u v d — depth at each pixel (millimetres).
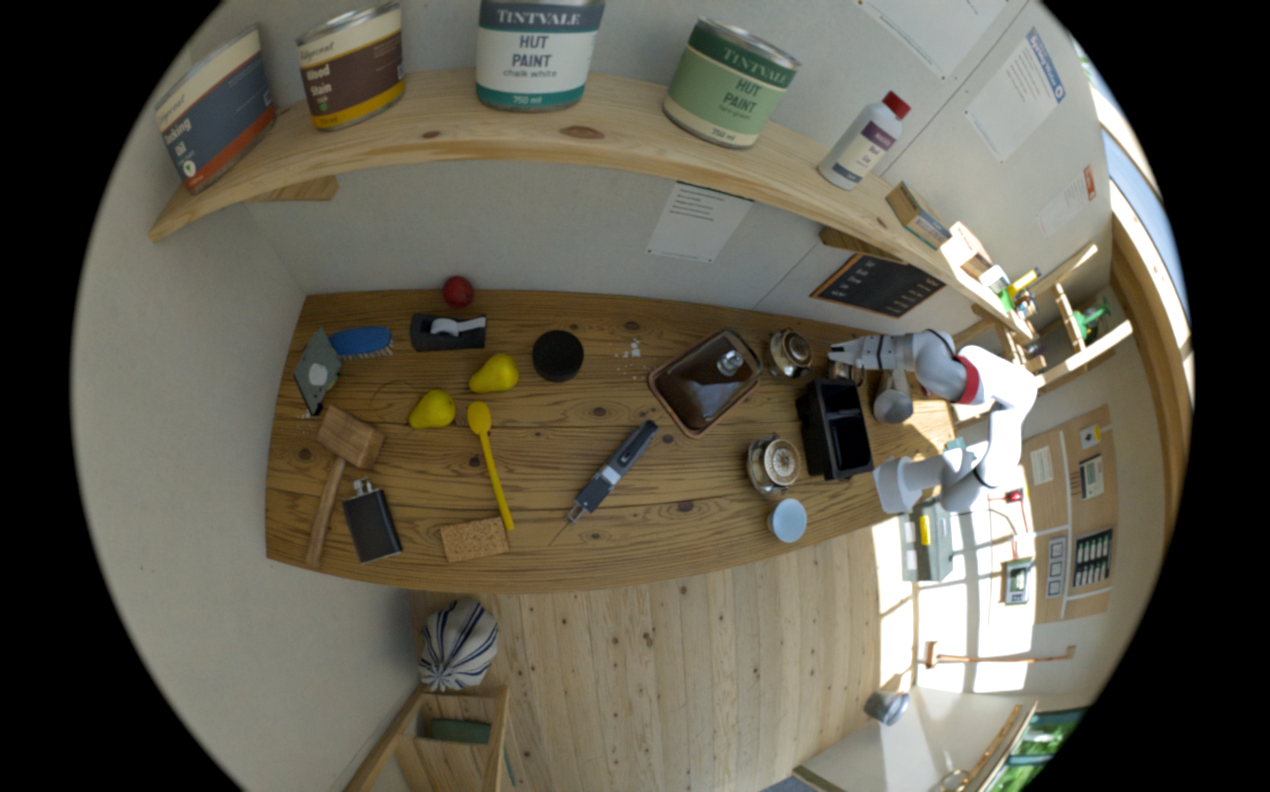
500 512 550
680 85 242
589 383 678
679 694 1189
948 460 587
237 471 329
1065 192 241
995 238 498
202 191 114
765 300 830
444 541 481
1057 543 694
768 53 178
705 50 198
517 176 444
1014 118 188
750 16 220
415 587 457
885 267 668
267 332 435
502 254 606
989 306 461
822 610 1499
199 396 240
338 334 526
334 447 450
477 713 859
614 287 748
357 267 545
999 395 390
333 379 482
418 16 171
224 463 294
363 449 466
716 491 665
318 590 514
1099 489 471
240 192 143
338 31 91
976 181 367
